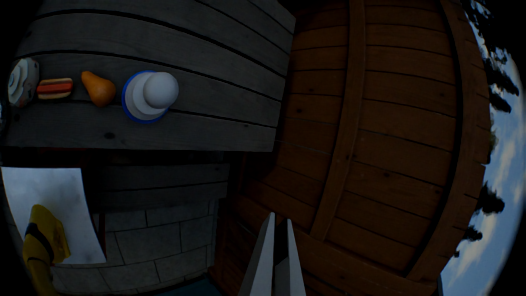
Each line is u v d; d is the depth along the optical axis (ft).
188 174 2.731
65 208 0.751
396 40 1.698
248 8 1.618
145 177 2.171
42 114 0.439
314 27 2.730
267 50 2.035
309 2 2.740
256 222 3.566
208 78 1.579
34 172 0.429
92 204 1.530
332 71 2.559
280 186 3.322
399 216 1.780
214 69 1.595
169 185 2.502
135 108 0.965
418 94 1.601
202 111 1.634
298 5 2.947
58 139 0.628
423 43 1.367
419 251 1.428
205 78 1.555
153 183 2.286
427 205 1.486
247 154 3.979
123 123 1.092
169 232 4.052
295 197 3.070
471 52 0.660
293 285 0.209
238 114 1.979
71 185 0.824
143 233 3.447
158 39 1.090
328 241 2.535
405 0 1.317
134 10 0.803
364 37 1.977
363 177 2.230
